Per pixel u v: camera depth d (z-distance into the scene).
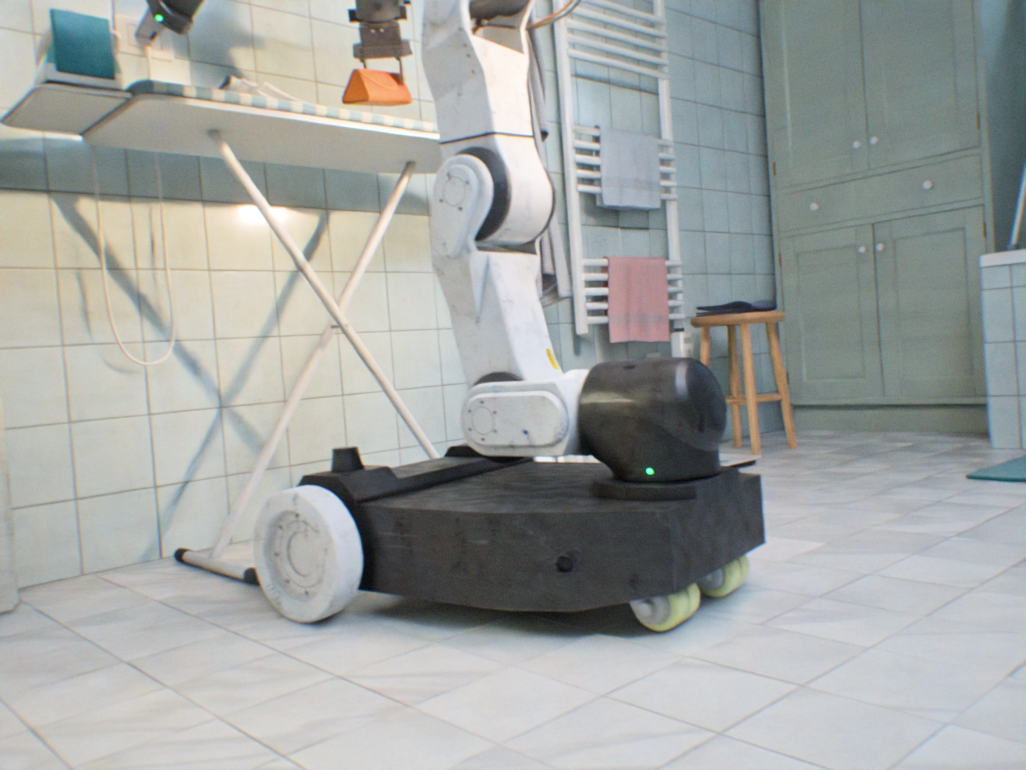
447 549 1.225
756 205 3.423
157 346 1.891
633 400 1.209
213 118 1.625
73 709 1.053
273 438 1.823
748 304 2.772
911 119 3.028
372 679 1.073
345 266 2.200
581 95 2.789
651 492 1.171
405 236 2.324
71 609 1.522
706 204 3.210
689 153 3.151
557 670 1.055
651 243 2.998
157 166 1.878
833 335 3.288
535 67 2.500
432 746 0.877
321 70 2.176
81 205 1.801
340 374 2.183
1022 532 1.568
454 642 1.186
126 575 1.754
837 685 0.955
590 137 2.811
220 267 1.988
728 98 3.318
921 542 1.547
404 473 1.481
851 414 3.280
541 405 1.267
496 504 1.237
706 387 1.213
